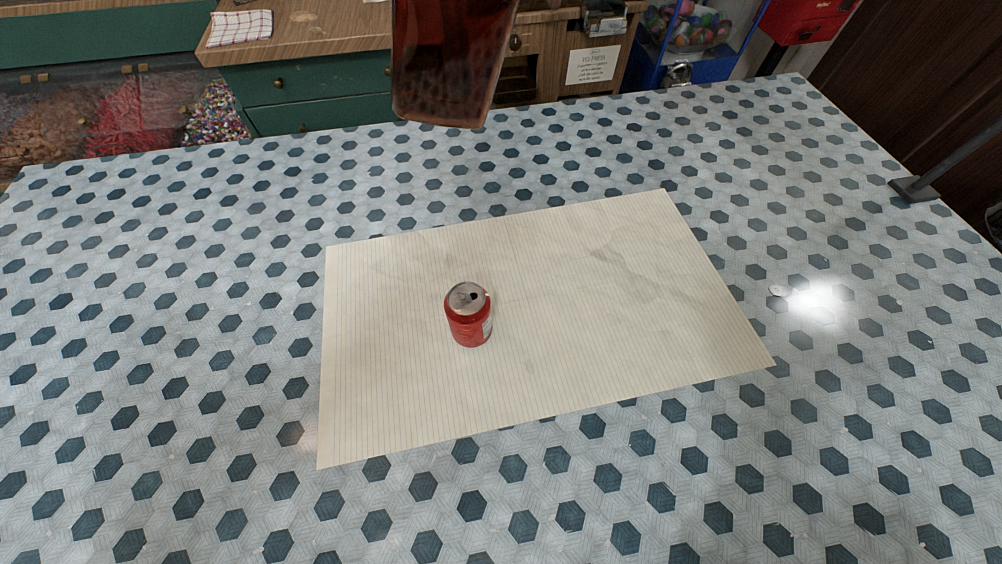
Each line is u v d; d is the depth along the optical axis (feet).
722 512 1.477
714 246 2.173
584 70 3.537
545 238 2.225
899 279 2.032
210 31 2.836
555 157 2.609
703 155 2.592
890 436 1.614
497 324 1.929
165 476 1.581
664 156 2.594
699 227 2.250
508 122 2.829
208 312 1.999
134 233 2.304
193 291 2.071
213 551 1.439
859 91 4.951
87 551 1.447
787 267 2.086
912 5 4.282
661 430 1.642
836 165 2.515
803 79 3.060
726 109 2.866
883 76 4.662
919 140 4.405
